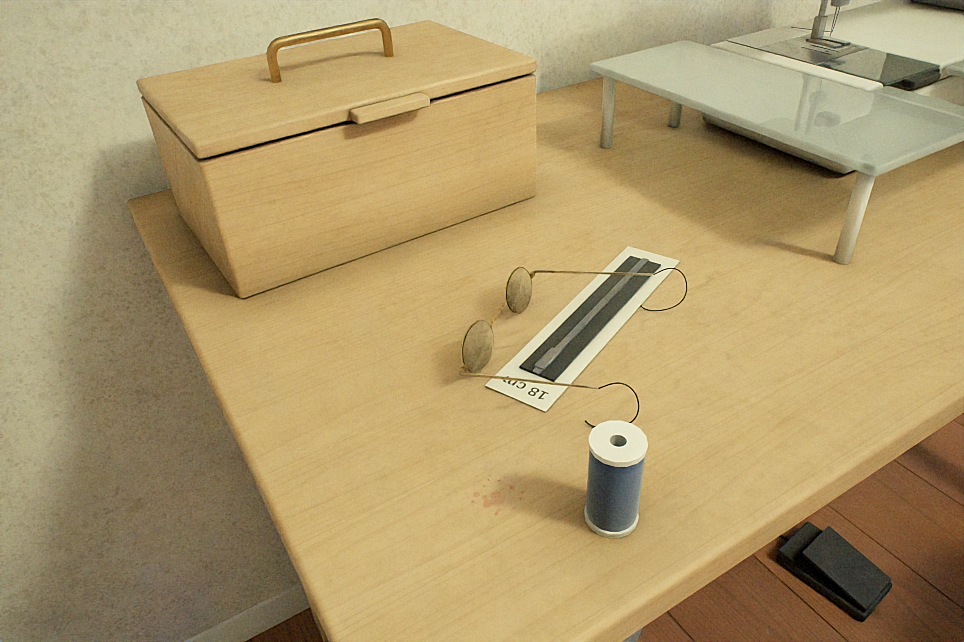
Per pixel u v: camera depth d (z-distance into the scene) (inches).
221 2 26.08
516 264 22.08
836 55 26.60
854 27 29.48
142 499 34.92
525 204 25.31
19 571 33.28
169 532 36.79
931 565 45.64
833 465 15.02
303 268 21.79
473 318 19.88
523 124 23.85
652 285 20.71
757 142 28.75
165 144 22.50
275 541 41.17
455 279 21.55
